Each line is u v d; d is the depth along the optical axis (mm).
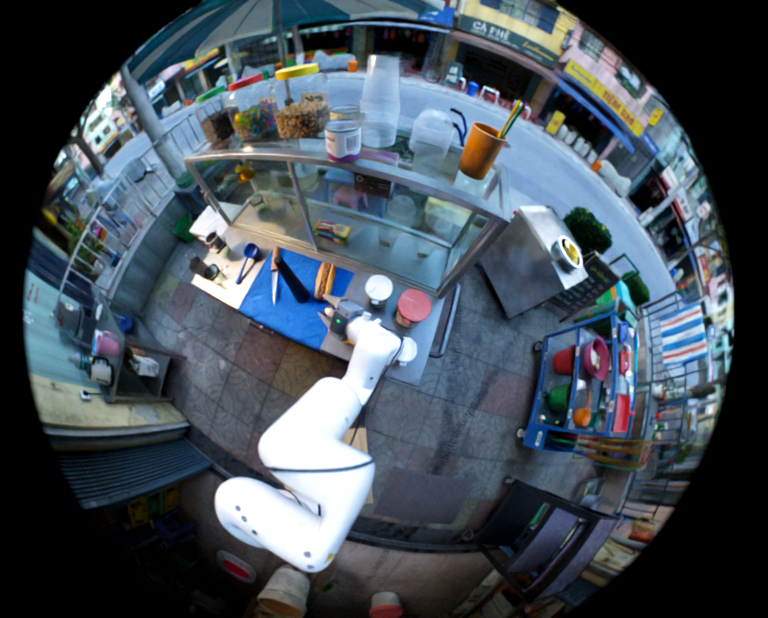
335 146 326
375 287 680
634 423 1046
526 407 1464
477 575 808
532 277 1219
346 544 1003
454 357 1574
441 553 978
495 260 1549
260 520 133
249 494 157
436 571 882
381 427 1375
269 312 730
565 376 1369
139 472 429
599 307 1420
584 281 1245
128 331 1125
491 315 1712
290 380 1431
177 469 745
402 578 851
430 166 553
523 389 1515
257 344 1491
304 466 167
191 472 829
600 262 1024
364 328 499
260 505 150
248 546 842
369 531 1069
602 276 1098
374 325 509
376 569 899
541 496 780
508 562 494
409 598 704
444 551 987
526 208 1130
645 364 1198
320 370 1475
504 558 876
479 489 1221
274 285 747
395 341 473
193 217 1825
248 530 121
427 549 1002
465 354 1587
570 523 529
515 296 1443
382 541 1032
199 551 613
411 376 698
